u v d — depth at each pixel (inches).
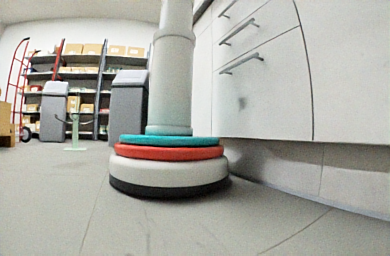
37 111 83.98
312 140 12.19
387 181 6.96
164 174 14.91
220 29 25.78
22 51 83.85
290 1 12.41
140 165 15.16
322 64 10.76
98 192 15.22
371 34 6.16
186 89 20.78
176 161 15.85
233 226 10.57
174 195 14.95
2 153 24.19
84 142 81.98
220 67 26.14
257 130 18.59
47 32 93.02
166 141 16.16
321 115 11.30
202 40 32.45
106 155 41.31
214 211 13.16
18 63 83.50
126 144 17.62
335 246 6.20
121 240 8.09
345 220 8.55
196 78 34.87
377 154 8.09
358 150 9.79
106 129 108.89
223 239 9.00
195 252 7.72
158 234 9.33
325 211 10.81
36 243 5.27
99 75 103.15
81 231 7.98
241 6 20.05
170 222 11.06
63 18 97.86
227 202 15.10
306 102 12.65
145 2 103.34
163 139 16.13
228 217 12.00
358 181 9.49
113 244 7.54
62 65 103.29
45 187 13.29
